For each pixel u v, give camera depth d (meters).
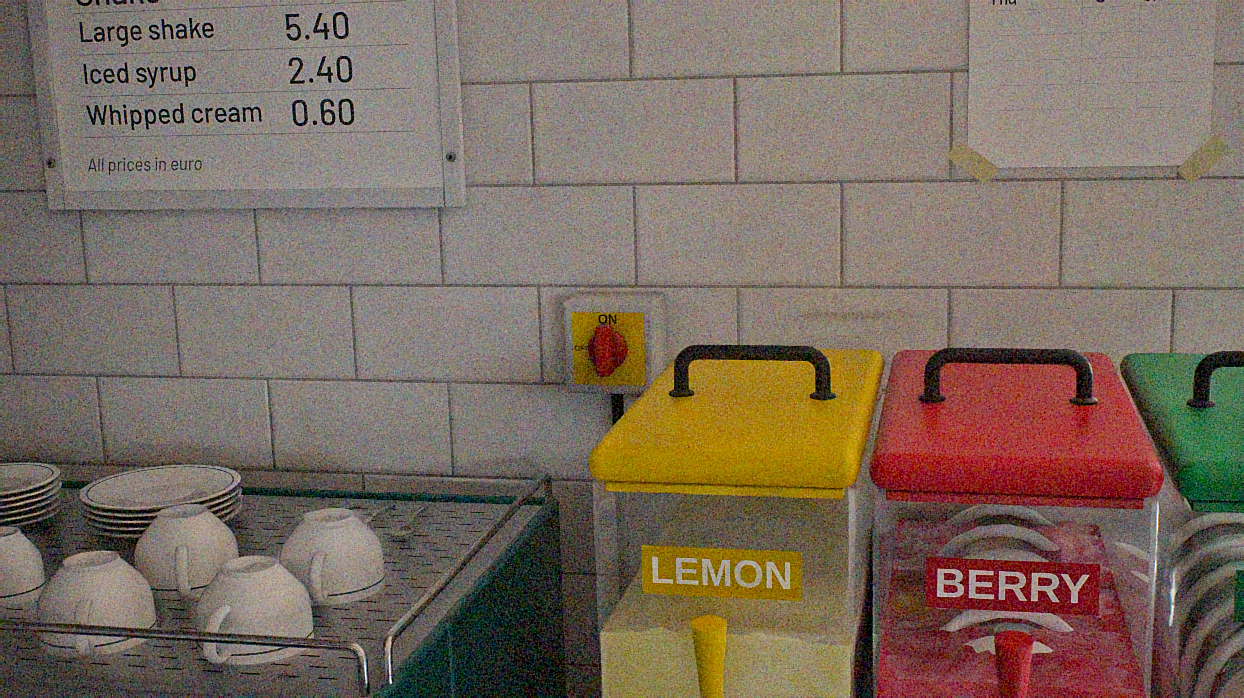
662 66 1.442
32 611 1.235
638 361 1.437
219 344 1.601
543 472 1.452
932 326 1.435
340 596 1.231
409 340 1.553
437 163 1.500
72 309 1.630
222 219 1.572
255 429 1.611
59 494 1.479
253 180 1.546
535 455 1.548
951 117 1.394
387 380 1.567
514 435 1.549
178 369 1.617
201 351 1.607
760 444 1.030
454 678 1.180
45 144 1.584
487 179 1.501
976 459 0.984
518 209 1.500
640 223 1.477
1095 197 1.380
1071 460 0.973
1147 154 1.362
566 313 1.443
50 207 1.597
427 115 1.493
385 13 1.481
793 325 1.464
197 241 1.583
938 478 0.986
